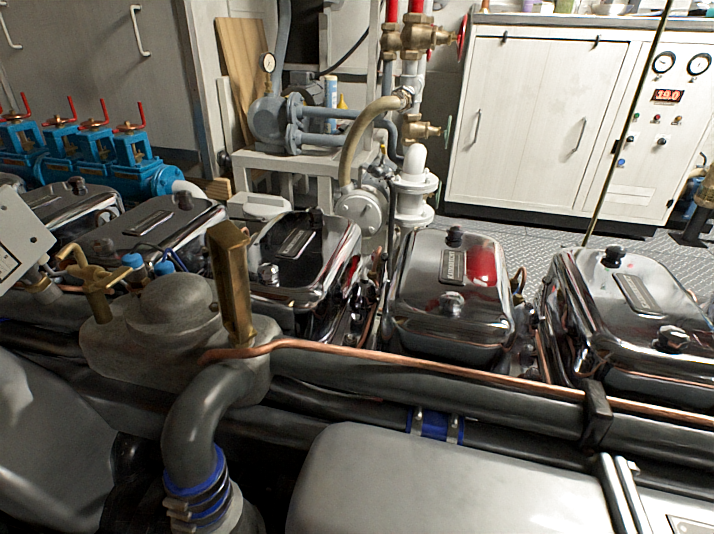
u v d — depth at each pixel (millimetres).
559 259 637
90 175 1314
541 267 1623
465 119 1740
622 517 354
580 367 489
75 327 519
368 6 2069
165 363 433
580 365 489
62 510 519
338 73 2270
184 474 341
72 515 528
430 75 2111
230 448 539
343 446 419
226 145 1556
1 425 490
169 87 1376
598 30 1473
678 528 356
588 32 1483
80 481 541
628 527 346
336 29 2158
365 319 622
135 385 569
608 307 515
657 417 415
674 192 1686
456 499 374
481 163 1818
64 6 1320
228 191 1547
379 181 1446
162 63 1339
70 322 516
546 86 1605
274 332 472
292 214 735
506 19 1513
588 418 406
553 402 427
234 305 369
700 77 1472
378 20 1339
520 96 1645
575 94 1595
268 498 585
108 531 553
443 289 540
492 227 1935
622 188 1726
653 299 528
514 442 433
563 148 1705
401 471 396
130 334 422
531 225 1968
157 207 744
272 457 526
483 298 525
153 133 1484
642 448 407
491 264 601
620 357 449
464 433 442
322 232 676
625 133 876
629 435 407
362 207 1310
